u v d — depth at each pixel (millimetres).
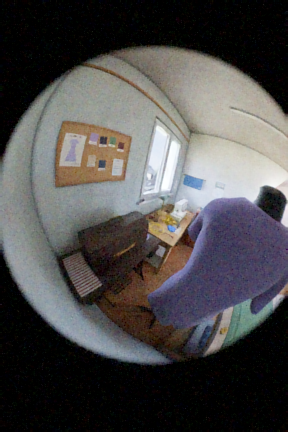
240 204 176
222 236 189
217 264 182
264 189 124
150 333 361
